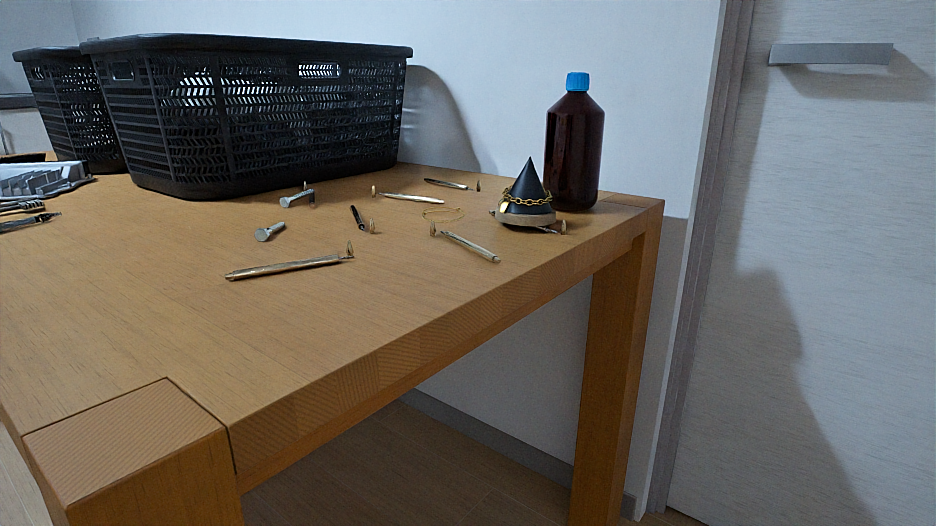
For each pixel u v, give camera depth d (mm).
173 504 298
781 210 901
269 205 862
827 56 762
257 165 991
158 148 876
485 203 881
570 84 779
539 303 658
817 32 802
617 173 992
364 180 1072
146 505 285
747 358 1004
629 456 1144
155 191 968
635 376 1012
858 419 907
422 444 1429
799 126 851
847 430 923
